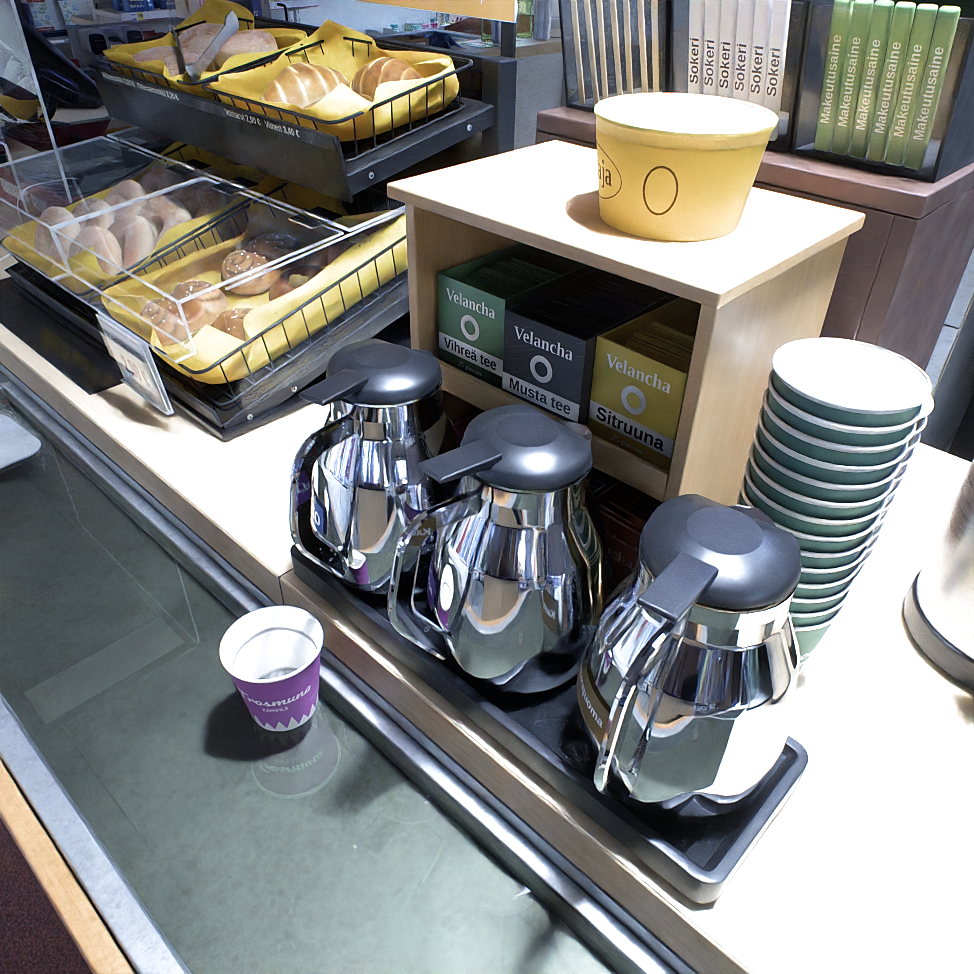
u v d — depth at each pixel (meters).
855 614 0.679
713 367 0.484
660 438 0.546
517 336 0.585
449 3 0.981
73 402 0.938
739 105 0.522
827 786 0.546
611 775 0.412
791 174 0.581
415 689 0.607
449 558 0.522
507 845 0.571
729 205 0.489
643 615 0.435
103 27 2.655
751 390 0.548
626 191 0.490
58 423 1.010
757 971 0.451
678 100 0.539
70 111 2.162
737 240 0.500
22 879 1.398
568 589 0.510
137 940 0.515
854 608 0.685
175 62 1.060
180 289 0.989
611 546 0.614
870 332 0.590
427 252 0.625
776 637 0.424
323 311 0.938
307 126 0.881
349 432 0.564
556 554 0.498
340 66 1.068
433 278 0.643
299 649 0.667
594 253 0.482
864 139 0.571
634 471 0.552
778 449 0.483
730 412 0.537
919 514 0.793
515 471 0.470
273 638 0.663
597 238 0.499
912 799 0.539
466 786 0.609
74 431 0.979
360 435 0.568
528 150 0.670
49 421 1.014
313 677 0.626
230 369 0.873
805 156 0.604
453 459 0.467
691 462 0.524
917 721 0.591
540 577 0.499
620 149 0.478
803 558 0.507
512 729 0.544
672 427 0.534
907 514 0.792
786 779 0.516
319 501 0.614
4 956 1.296
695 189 0.473
